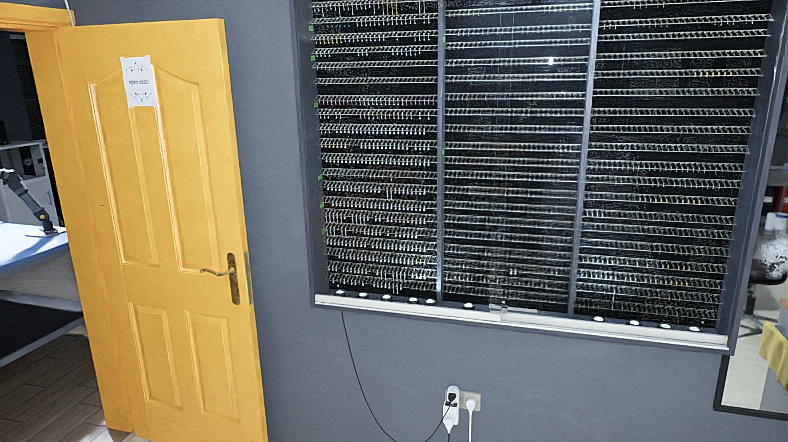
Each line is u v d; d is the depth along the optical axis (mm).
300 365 2390
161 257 2295
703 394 1916
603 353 1977
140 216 2271
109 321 2556
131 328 2484
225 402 2419
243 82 2072
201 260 2228
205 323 2322
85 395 3063
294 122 2060
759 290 1753
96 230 2379
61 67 2220
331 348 2316
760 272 1737
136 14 2117
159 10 2084
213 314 2292
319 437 2480
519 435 2177
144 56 2032
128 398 2634
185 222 2198
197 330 2350
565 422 2102
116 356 2612
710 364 1878
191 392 2472
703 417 1940
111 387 2684
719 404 1888
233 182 2060
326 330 2296
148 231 2282
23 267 3134
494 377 2133
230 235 2138
